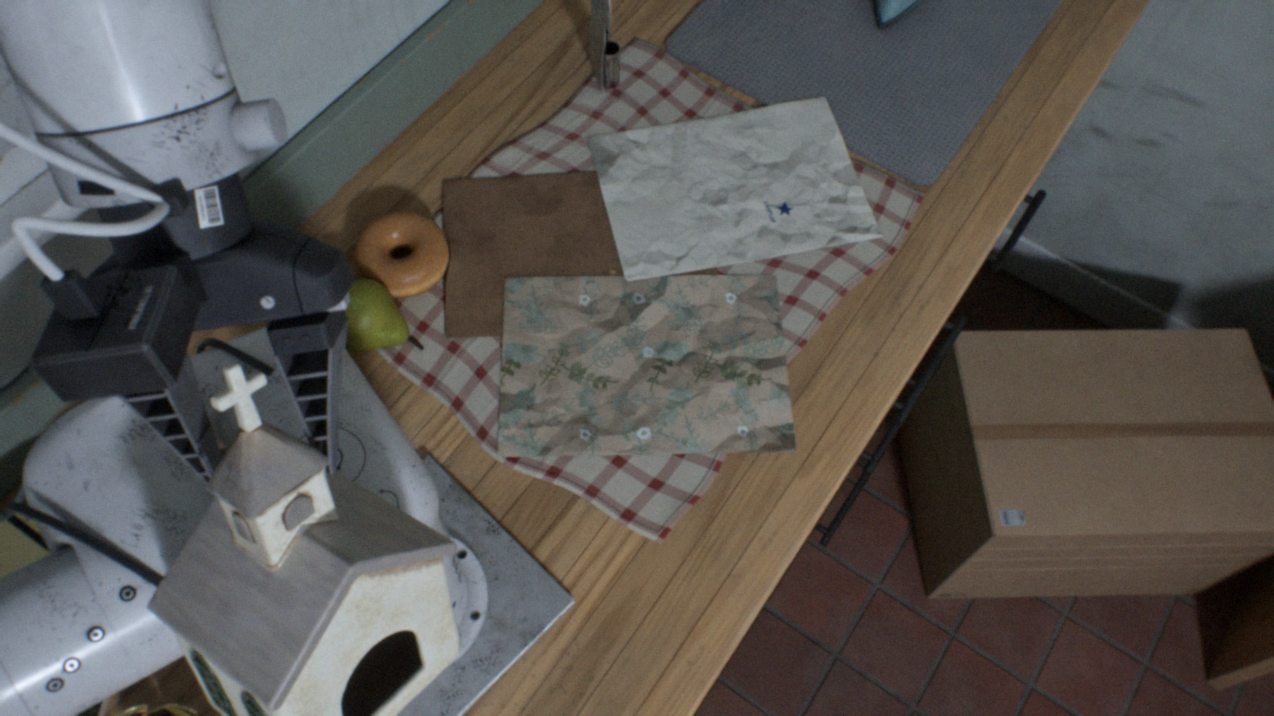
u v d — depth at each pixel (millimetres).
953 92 1169
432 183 1087
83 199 375
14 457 881
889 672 1744
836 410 971
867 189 1101
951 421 1673
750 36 1202
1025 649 1771
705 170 1105
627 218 1069
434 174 1093
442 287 1022
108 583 525
